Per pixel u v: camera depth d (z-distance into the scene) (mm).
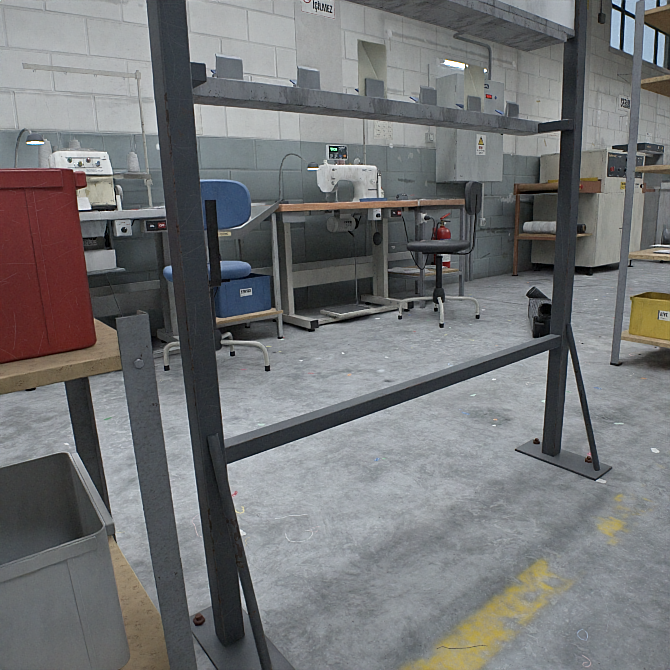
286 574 1051
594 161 4896
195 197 701
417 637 878
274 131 3475
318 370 2394
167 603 642
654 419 1708
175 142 671
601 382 2083
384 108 990
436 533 1166
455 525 1192
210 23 3080
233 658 839
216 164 3265
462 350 2627
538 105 5270
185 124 675
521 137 5172
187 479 1449
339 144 3816
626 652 818
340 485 1390
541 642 852
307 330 3194
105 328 692
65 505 890
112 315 3030
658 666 786
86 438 953
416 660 831
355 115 992
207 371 756
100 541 646
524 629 882
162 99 660
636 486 1311
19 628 601
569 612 913
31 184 519
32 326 545
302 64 3513
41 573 607
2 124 2526
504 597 960
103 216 2289
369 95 981
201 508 819
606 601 932
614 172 4946
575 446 1548
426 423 1765
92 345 593
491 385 2106
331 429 1748
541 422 1731
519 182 5273
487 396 1988
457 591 983
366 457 1542
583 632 866
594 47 5766
